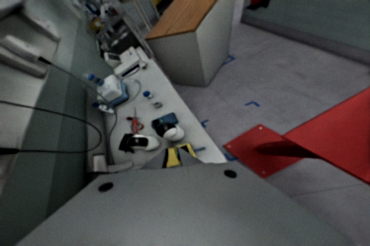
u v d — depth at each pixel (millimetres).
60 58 661
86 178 389
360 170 208
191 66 1170
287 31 1197
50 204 291
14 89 198
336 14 861
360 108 236
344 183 729
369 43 815
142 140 313
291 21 1119
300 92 1007
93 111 601
